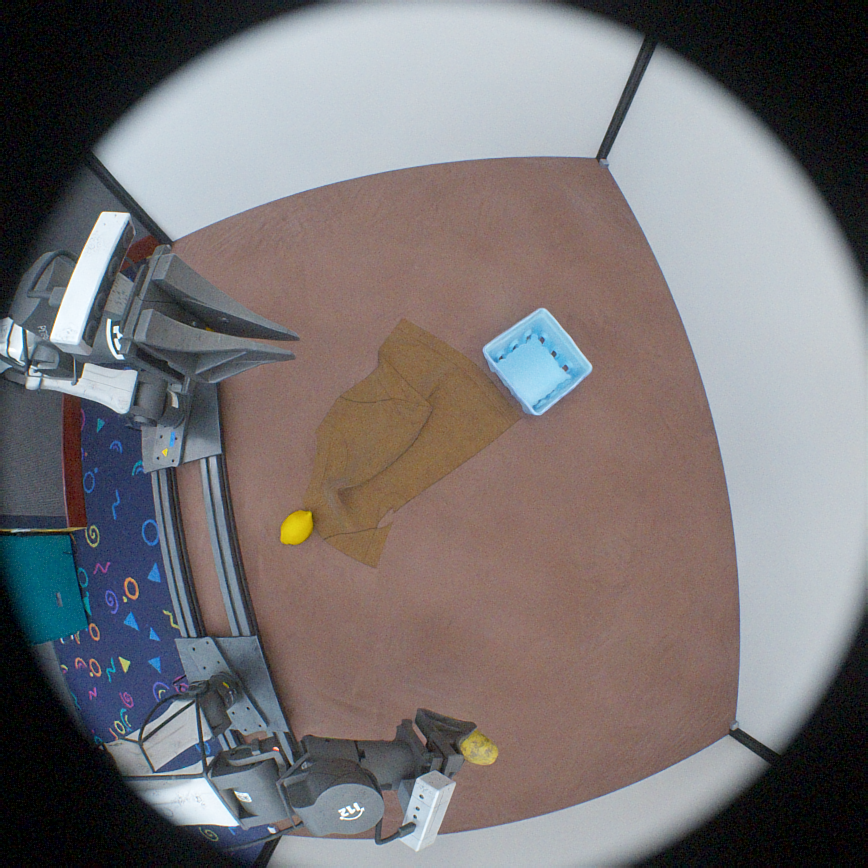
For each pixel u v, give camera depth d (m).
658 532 0.662
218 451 0.635
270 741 0.283
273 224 0.749
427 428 0.685
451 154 0.747
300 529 0.619
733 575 0.648
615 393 0.697
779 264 0.403
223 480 0.658
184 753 1.277
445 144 0.712
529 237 0.741
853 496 0.337
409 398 0.687
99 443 1.487
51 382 0.360
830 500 0.388
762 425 0.542
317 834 0.195
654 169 0.613
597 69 0.493
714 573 0.650
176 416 0.611
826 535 0.397
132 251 1.529
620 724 0.609
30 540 1.093
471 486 0.674
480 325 0.713
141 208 0.594
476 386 0.695
